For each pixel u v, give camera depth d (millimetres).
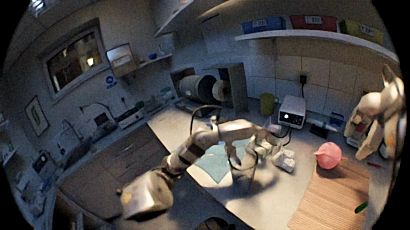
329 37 139
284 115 407
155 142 982
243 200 251
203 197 1055
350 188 92
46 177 323
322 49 269
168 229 771
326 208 111
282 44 420
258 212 207
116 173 785
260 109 564
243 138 260
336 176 158
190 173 380
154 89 1404
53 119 605
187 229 761
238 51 645
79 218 379
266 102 505
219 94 532
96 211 633
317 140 303
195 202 1020
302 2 208
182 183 1267
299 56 378
